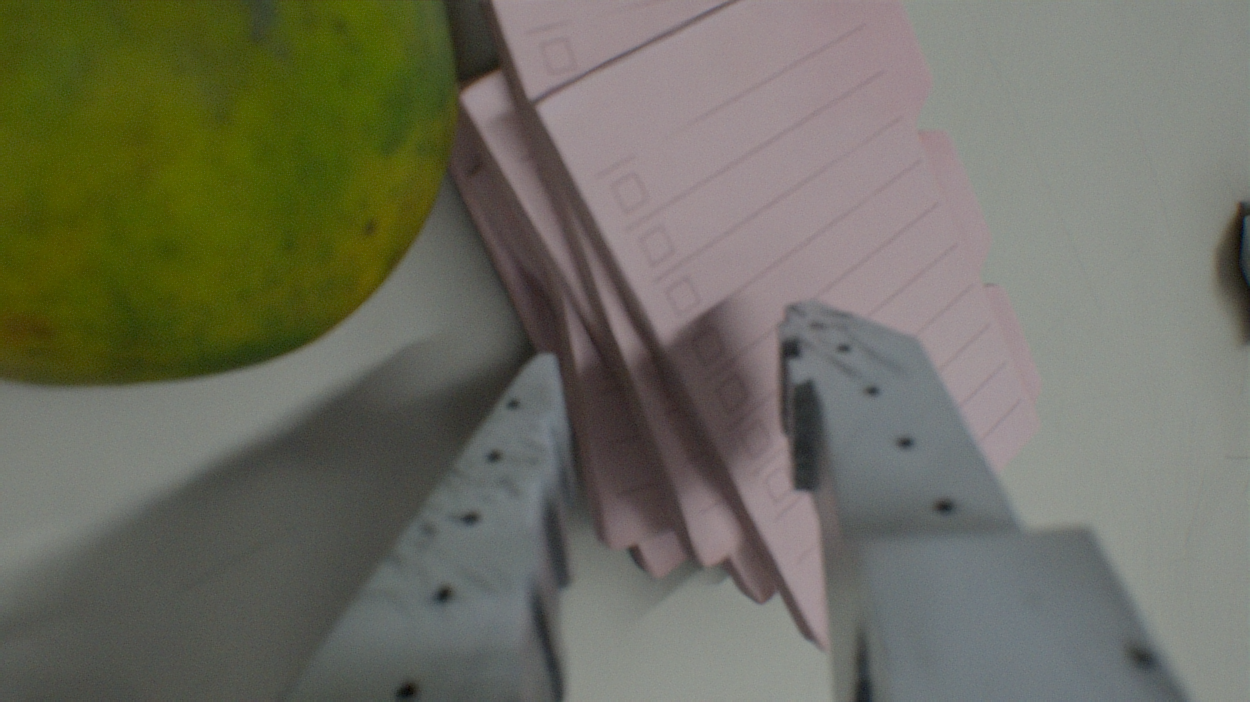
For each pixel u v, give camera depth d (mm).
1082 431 236
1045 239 230
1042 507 227
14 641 116
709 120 127
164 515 126
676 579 169
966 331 154
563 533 96
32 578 117
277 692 133
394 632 71
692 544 131
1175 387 260
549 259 130
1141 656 51
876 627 55
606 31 125
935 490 78
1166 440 257
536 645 79
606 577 162
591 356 135
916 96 149
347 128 85
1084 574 56
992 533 60
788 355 107
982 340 156
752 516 129
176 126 72
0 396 116
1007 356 159
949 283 152
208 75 73
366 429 140
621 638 163
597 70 119
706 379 125
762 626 180
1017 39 226
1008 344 165
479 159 145
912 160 148
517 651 68
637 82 121
